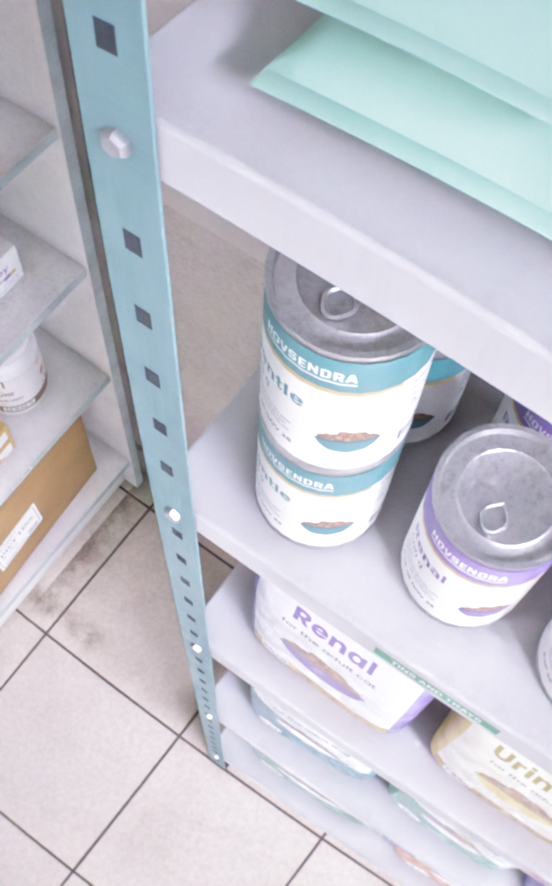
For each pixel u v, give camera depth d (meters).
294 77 0.281
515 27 0.230
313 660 0.780
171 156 0.299
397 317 0.293
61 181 1.097
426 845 1.153
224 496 0.586
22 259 1.244
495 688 0.546
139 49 0.260
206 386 1.404
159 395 0.459
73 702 1.719
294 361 0.400
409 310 0.286
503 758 0.692
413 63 0.266
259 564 0.579
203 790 1.666
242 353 1.250
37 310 1.214
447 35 0.237
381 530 0.581
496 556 0.467
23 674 1.735
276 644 0.823
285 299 0.393
